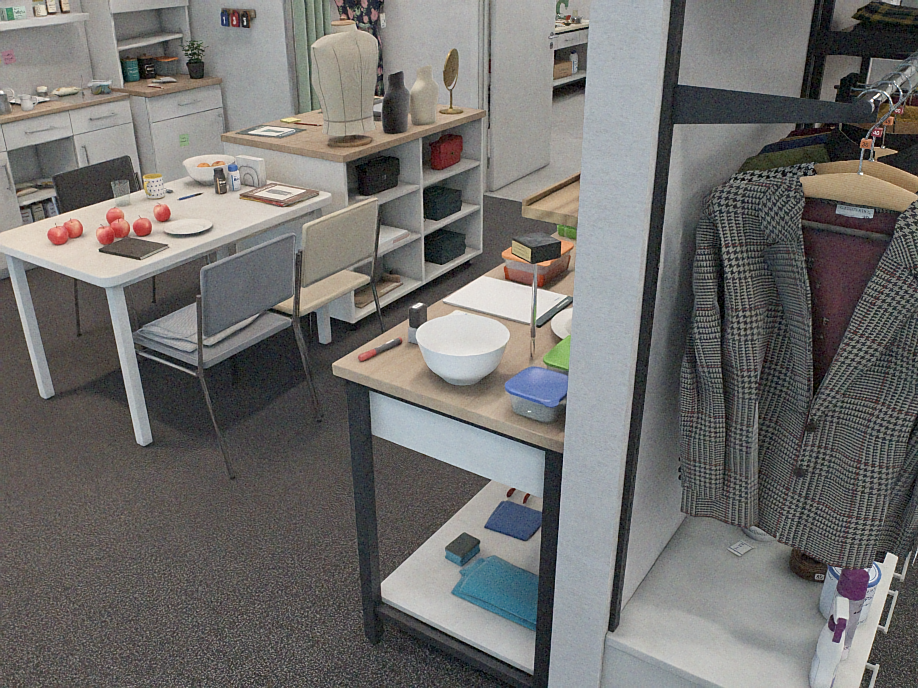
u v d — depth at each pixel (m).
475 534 2.591
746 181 1.466
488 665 2.155
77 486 3.069
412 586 2.387
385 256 4.657
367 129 3.922
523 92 6.414
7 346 4.085
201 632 2.438
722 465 1.583
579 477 1.683
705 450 1.580
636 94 1.324
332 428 3.429
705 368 1.510
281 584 2.620
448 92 6.111
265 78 5.480
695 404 1.564
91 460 3.218
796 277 1.388
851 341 1.364
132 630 2.441
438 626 2.262
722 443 1.562
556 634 1.892
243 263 2.918
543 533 1.859
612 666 1.853
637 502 1.780
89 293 4.669
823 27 2.109
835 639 1.591
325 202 3.751
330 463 3.209
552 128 8.345
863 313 1.339
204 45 5.674
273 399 3.635
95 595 2.568
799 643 1.796
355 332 4.223
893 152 1.427
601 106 1.364
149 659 2.344
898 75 1.364
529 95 6.509
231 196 3.762
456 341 2.004
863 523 1.460
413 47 6.128
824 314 1.404
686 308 1.729
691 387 1.543
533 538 2.574
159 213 3.414
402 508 2.964
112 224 3.243
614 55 1.319
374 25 6.154
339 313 4.179
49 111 4.778
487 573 2.389
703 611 1.885
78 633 2.427
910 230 1.252
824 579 1.954
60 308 4.489
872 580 1.785
